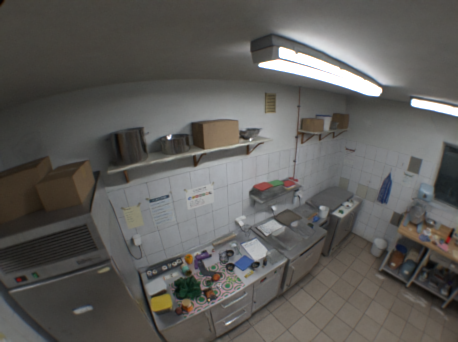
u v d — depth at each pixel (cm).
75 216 64.6
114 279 80.7
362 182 302.5
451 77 42.0
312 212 270.3
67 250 65.2
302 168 268.1
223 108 166.3
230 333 183.2
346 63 72.2
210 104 157.9
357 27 33.4
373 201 289.9
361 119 276.3
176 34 44.6
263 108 192.3
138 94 122.2
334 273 253.2
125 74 87.4
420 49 32.4
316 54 59.8
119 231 139.7
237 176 201.7
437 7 13.1
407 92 116.3
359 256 276.6
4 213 53.1
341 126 259.9
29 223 56.4
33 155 89.4
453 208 175.7
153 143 141.4
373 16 25.7
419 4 15.2
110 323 85.6
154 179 151.3
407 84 85.6
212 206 195.4
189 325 134.4
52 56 34.3
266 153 215.9
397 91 125.4
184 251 190.6
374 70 73.9
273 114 202.9
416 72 55.3
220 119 162.3
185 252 190.1
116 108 116.6
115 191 134.5
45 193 63.6
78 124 104.2
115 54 51.4
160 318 124.2
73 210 68.9
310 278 251.0
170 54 64.7
